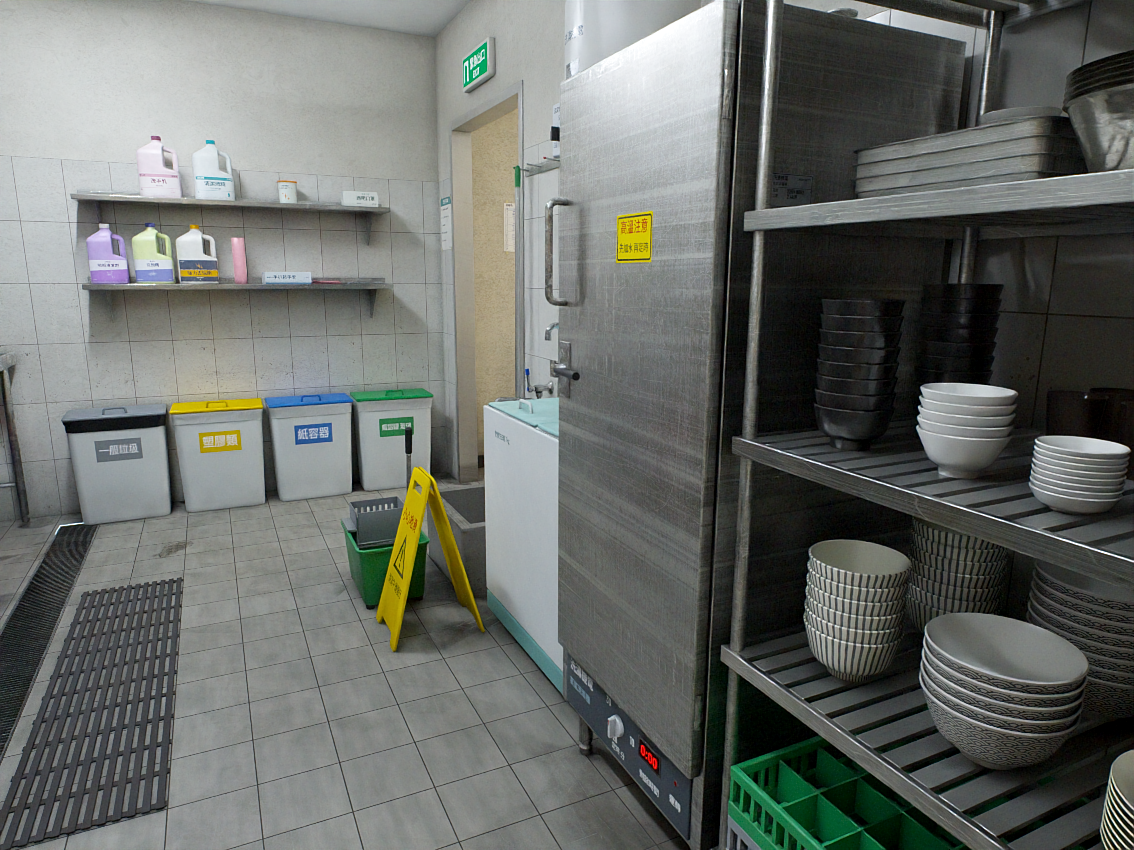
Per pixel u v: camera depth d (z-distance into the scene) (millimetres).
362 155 4191
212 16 3754
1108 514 835
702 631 1318
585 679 1815
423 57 4235
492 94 3507
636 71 1331
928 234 1317
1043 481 832
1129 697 1019
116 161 3693
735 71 1138
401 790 1826
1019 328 1318
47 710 2149
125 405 3911
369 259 4316
